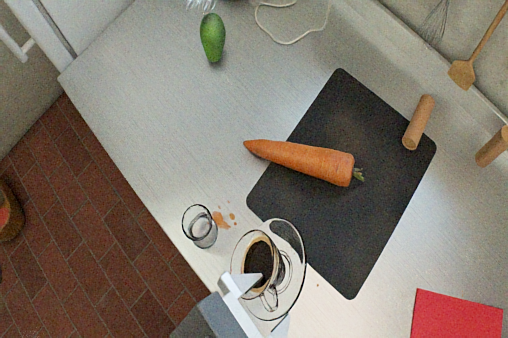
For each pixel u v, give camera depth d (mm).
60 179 1763
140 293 1569
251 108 834
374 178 761
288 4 911
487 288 675
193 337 280
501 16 569
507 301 663
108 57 909
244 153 802
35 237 1679
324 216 744
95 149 1798
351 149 784
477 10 640
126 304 1558
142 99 862
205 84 862
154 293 1565
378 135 789
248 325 383
